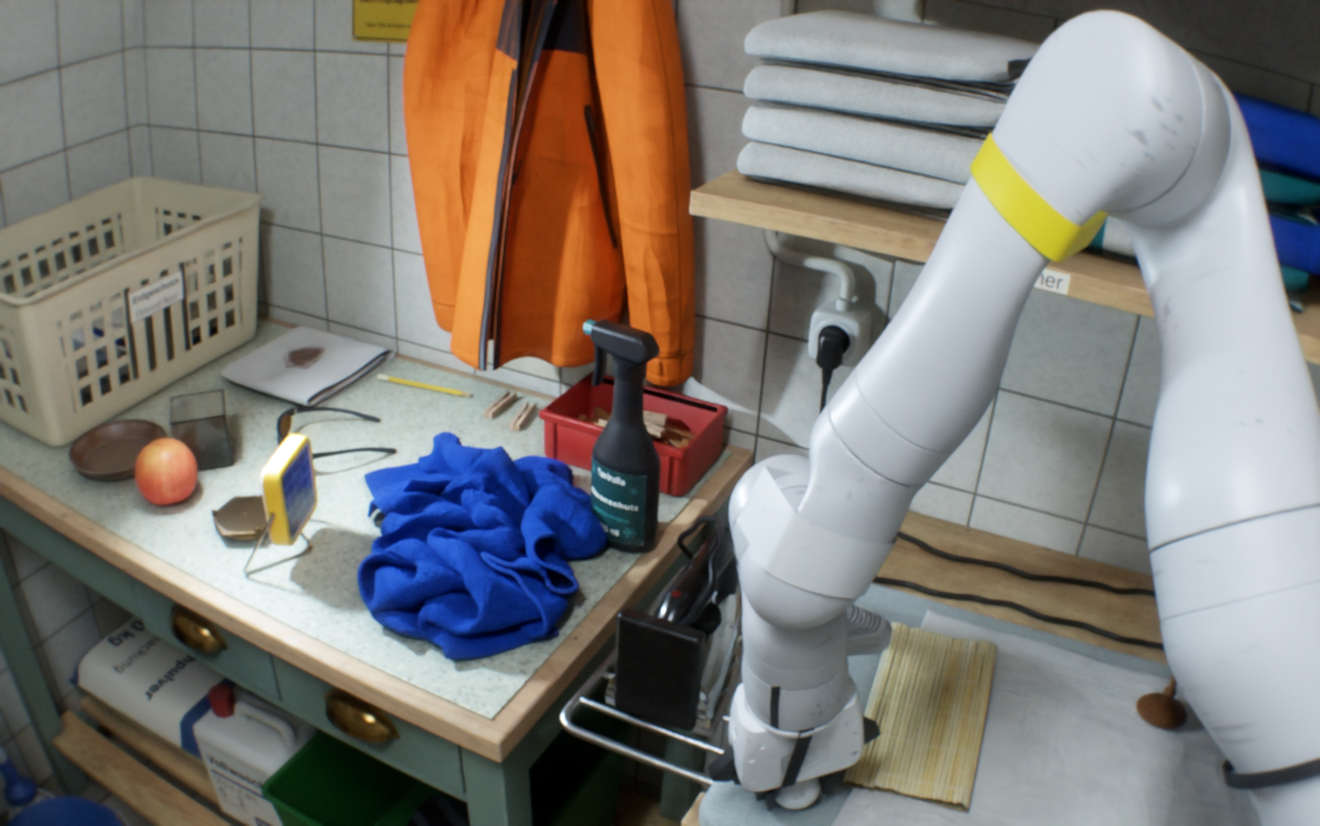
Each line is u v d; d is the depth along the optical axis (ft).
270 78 5.034
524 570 3.657
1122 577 4.018
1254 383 1.275
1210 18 3.111
